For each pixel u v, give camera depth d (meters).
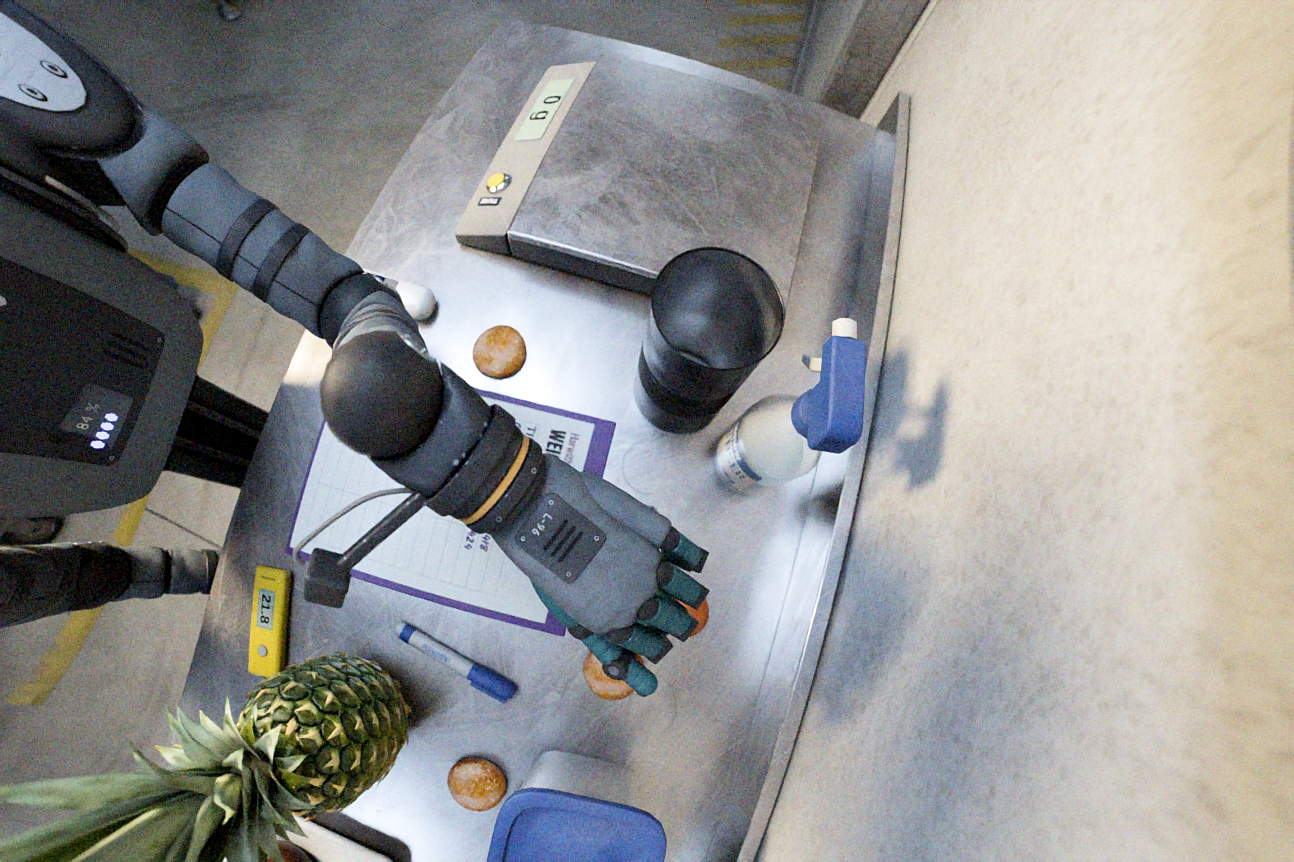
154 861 0.185
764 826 0.410
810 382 0.585
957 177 0.435
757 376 0.578
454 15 1.739
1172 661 0.146
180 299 0.363
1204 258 0.173
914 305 0.475
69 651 1.134
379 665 0.470
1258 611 0.129
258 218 0.339
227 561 0.466
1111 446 0.205
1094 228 0.241
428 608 0.489
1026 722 0.203
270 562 0.474
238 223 0.328
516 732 0.475
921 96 0.572
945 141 0.476
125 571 0.448
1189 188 0.186
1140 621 0.163
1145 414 0.188
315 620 0.470
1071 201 0.265
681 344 0.557
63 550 0.382
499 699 0.469
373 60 1.650
